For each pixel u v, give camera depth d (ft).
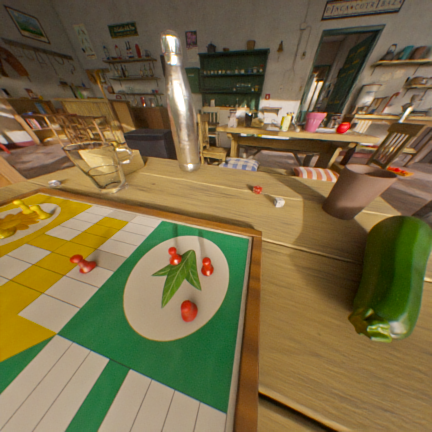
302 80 9.393
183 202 0.900
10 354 0.319
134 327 0.363
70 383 0.288
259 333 0.350
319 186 1.146
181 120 1.007
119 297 0.419
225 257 0.542
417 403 0.297
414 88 8.208
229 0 8.244
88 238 0.600
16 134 10.604
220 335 0.355
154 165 1.451
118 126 9.666
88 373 0.299
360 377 0.324
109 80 13.264
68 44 12.117
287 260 0.572
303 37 8.270
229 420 0.259
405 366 0.340
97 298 0.415
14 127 10.456
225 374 0.304
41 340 0.339
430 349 0.366
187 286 0.450
